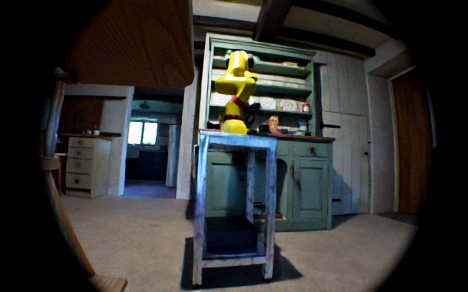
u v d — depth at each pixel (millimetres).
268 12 1562
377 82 2352
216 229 872
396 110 2286
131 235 1252
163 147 5391
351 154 2195
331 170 1638
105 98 2767
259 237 1402
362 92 2315
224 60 1911
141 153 5066
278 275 875
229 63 1128
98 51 249
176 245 1173
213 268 924
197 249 767
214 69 2053
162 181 5121
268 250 832
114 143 2721
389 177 2222
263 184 1990
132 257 945
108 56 265
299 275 871
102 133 2663
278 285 788
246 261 805
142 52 260
